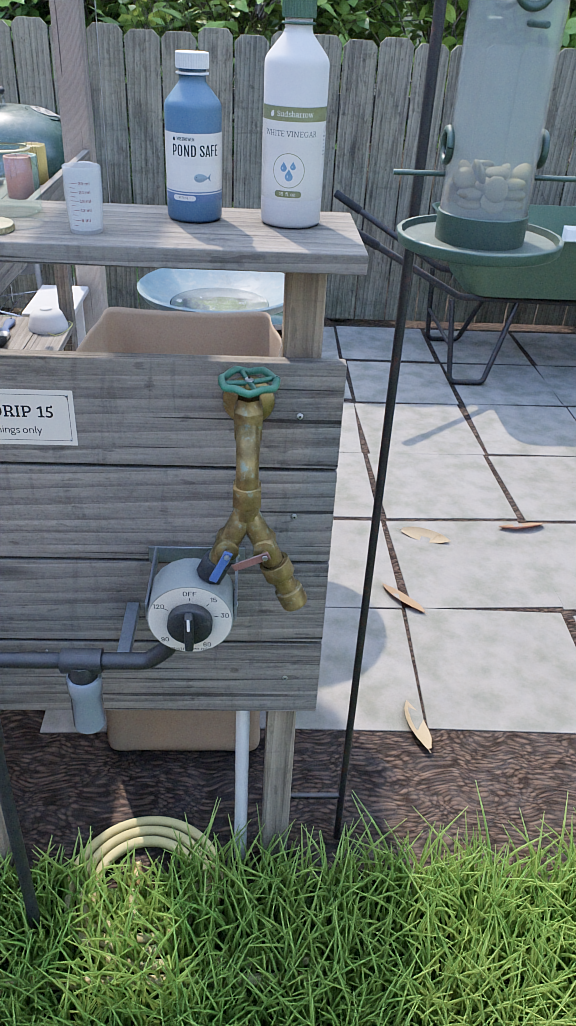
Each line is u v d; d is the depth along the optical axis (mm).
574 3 5184
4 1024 1178
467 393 3240
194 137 768
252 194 3530
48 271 3684
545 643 1977
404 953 1263
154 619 917
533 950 1247
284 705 1187
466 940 1280
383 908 1324
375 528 1107
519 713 1776
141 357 886
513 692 1830
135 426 927
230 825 1366
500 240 600
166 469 960
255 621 1095
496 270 3047
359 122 3388
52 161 2863
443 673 1871
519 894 1341
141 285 2024
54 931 1288
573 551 2321
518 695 1822
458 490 2585
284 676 1153
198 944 1297
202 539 1017
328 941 1209
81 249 733
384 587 2137
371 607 2066
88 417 918
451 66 3286
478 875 1273
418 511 2466
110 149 3411
